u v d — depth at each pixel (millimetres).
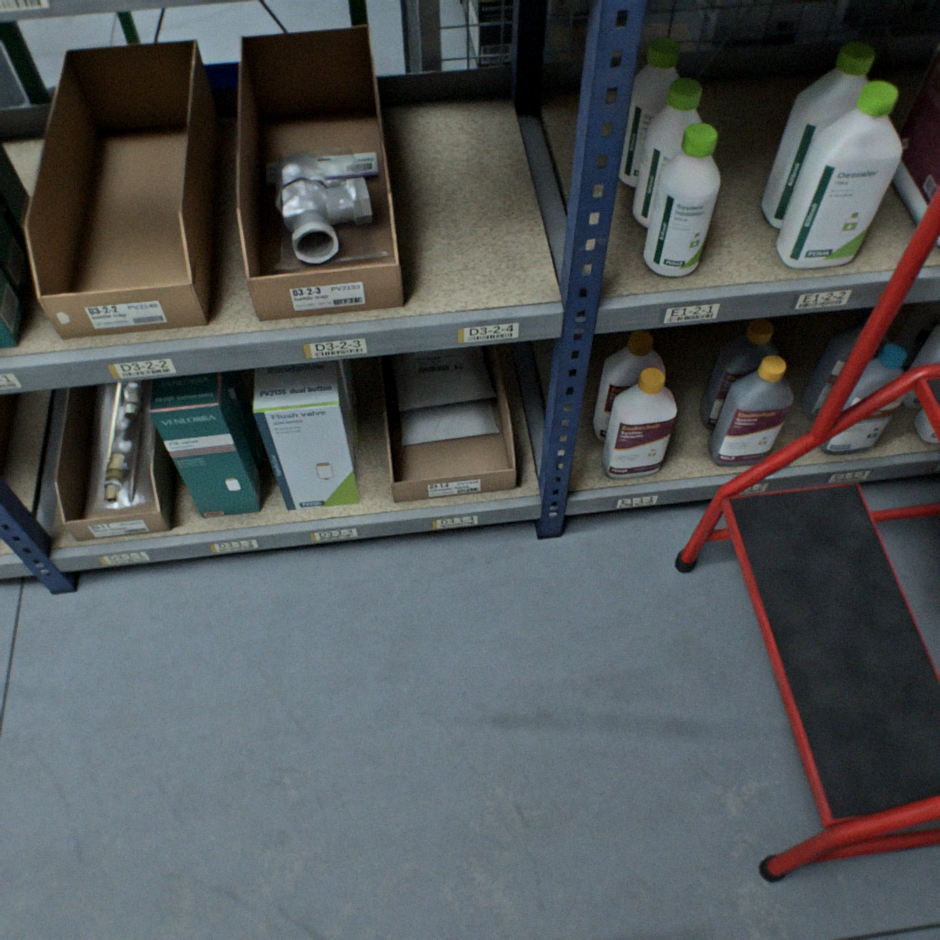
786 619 1233
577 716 1414
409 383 1548
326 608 1517
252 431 1470
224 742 1395
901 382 1167
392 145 1276
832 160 1000
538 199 1230
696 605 1516
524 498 1493
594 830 1321
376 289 1075
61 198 1118
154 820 1332
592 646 1477
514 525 1602
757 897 1270
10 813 1338
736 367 1421
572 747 1388
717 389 1478
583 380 1219
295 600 1525
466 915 1260
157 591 1536
